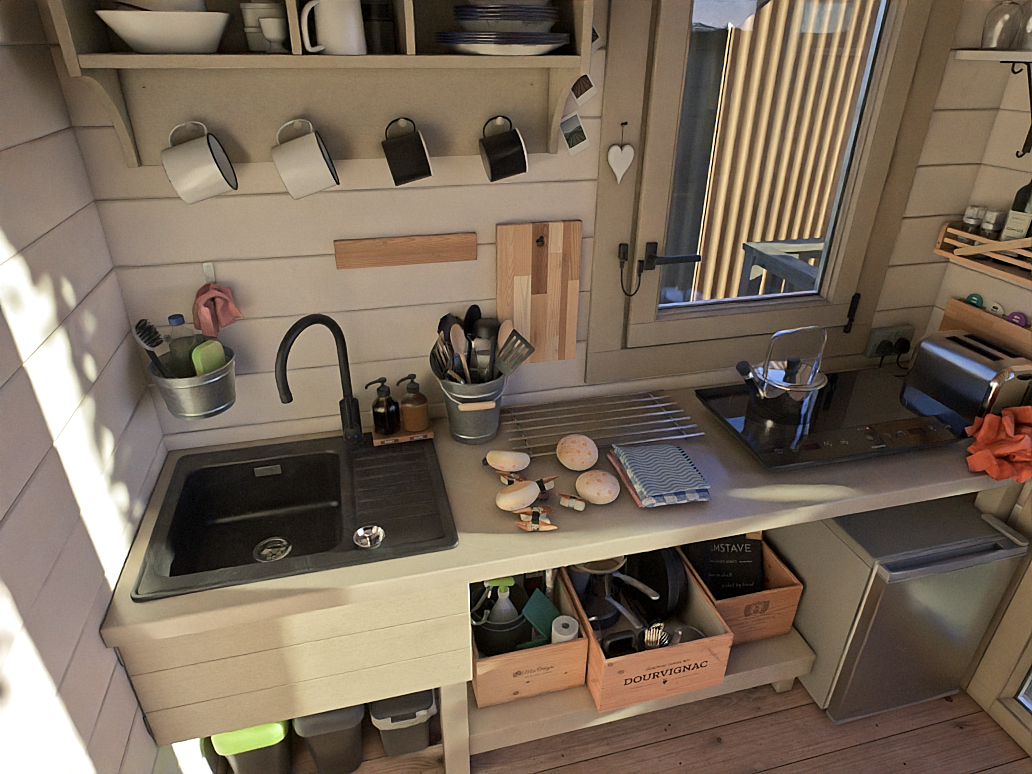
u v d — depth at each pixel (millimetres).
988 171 1807
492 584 1810
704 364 1885
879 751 1873
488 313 1661
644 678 1750
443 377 1510
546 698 1810
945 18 1584
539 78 1420
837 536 1809
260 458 1574
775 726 1940
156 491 1465
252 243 1442
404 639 1352
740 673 1888
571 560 1325
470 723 1742
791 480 1518
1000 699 1944
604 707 1765
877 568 1673
